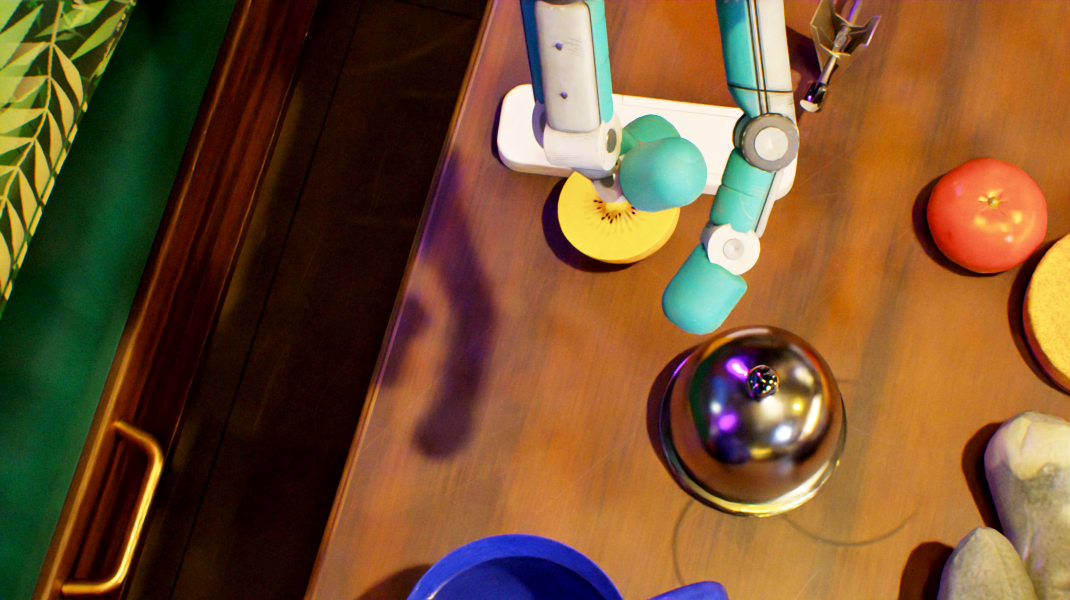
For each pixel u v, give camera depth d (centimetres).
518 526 98.3
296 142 184.8
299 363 179.1
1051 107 103.4
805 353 94.1
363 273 181.2
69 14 130.0
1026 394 99.4
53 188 134.7
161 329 145.4
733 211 66.2
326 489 176.0
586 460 99.1
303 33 176.1
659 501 98.5
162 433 164.4
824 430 93.7
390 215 182.6
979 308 100.6
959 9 105.0
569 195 99.8
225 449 177.2
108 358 136.2
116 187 134.9
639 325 100.9
